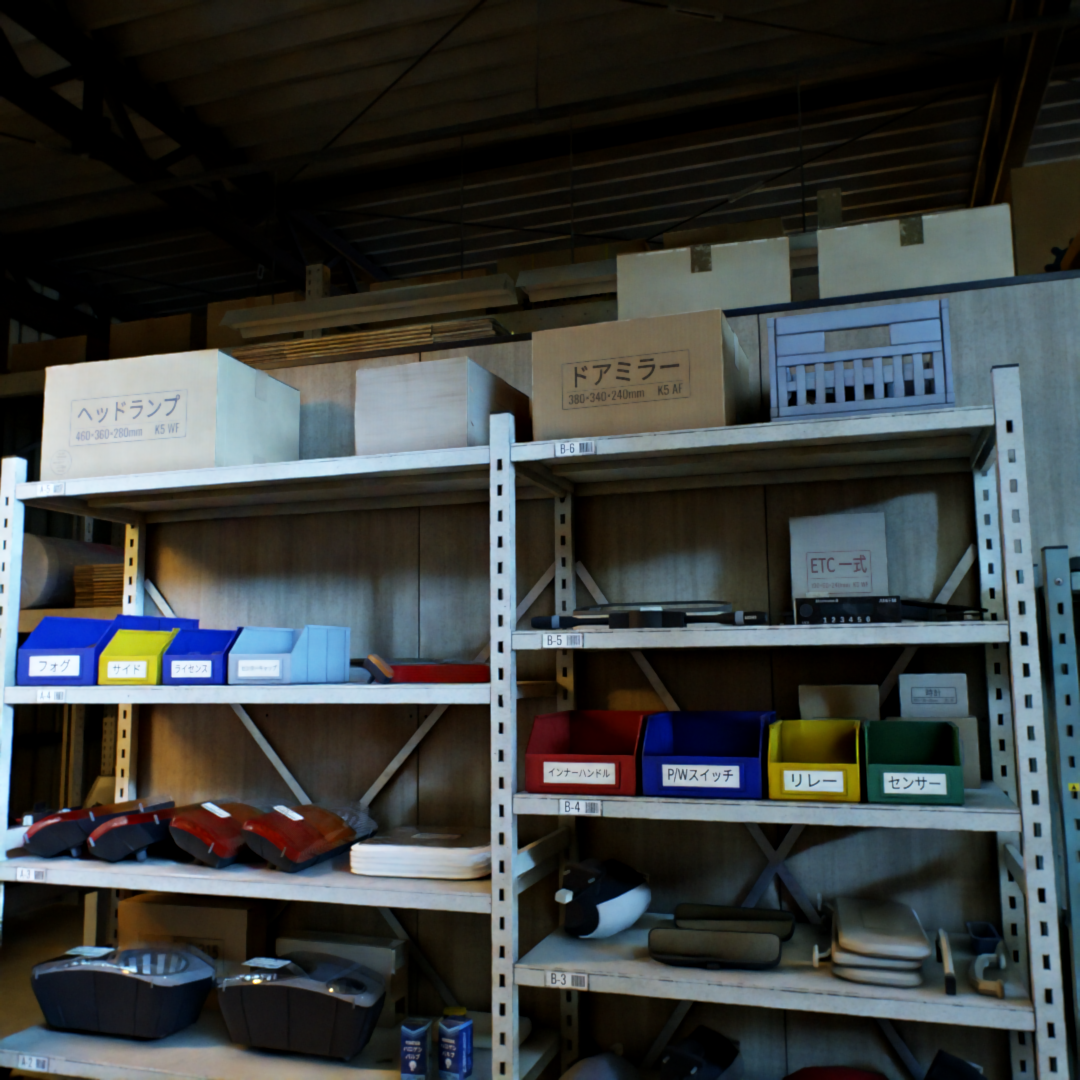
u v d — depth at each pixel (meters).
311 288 4.811
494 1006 1.840
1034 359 2.114
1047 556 1.709
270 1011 2.080
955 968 1.787
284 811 2.171
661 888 2.224
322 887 1.974
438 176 5.156
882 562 2.079
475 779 2.385
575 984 1.801
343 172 5.464
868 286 2.370
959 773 1.662
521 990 2.294
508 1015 1.830
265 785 2.554
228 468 2.152
